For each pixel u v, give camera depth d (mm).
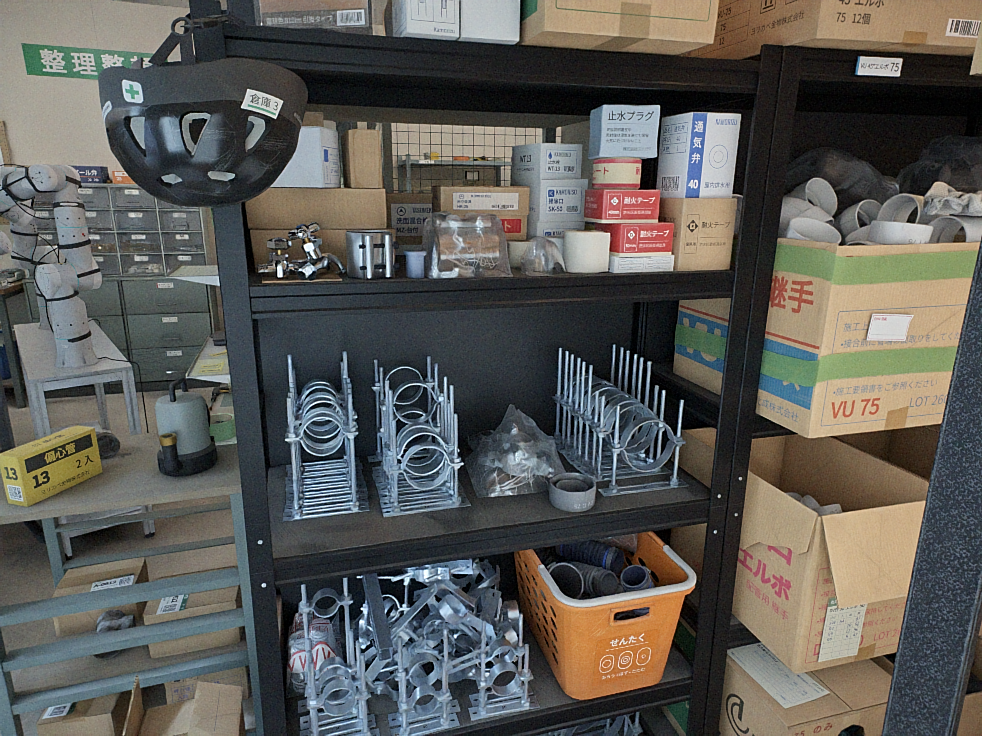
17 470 1460
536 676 1504
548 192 1330
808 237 1308
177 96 744
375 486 1427
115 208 4731
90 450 1616
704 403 1456
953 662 394
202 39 909
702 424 1843
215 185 795
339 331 1488
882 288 1187
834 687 1503
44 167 2514
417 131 5424
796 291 1233
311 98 1362
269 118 790
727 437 1344
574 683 1420
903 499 1473
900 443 1885
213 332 5050
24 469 1467
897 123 1763
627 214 1204
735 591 1524
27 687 1605
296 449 1295
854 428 1258
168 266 4976
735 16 1278
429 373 1550
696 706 1518
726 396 1316
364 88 1385
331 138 1156
